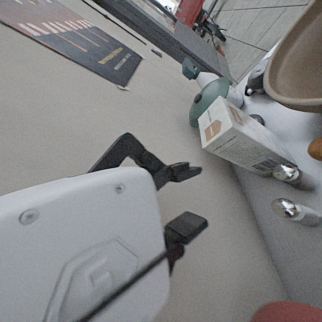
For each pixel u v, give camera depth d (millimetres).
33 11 371
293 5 1413
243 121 244
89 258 54
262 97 402
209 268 187
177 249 107
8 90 197
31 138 173
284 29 1412
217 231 233
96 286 55
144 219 71
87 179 60
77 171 177
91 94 285
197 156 348
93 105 268
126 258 65
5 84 200
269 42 1541
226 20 2859
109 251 60
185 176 111
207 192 282
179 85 661
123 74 414
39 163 161
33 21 340
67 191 52
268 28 1632
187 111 505
